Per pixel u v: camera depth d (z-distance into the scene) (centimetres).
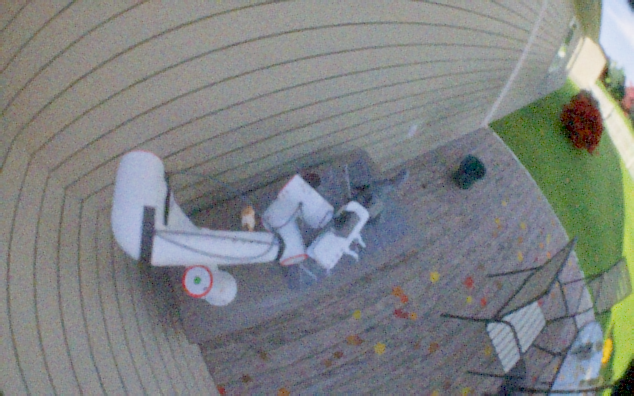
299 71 77.0
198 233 40.0
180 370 80.6
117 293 70.6
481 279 132.0
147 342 71.7
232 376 104.9
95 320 48.9
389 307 129.1
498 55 114.5
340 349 116.0
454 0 66.9
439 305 126.2
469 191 173.7
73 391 18.5
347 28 68.4
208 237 43.9
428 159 192.6
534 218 154.3
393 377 102.6
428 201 169.7
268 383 103.6
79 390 21.0
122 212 32.8
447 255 145.1
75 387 20.5
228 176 106.8
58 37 24.9
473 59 108.9
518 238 145.4
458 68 111.4
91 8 26.4
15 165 30.4
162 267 124.9
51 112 37.8
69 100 40.4
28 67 22.3
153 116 63.7
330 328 123.8
